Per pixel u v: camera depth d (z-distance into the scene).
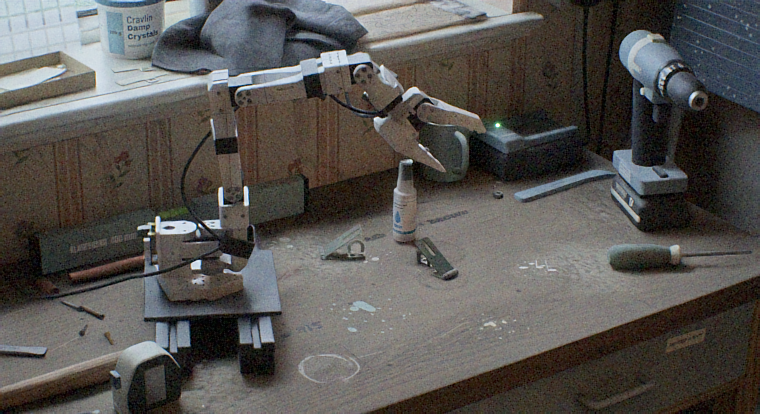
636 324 1.825
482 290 1.885
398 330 1.790
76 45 2.065
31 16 2.026
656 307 1.848
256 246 1.894
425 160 1.742
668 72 1.940
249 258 1.850
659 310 1.843
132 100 1.921
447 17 2.205
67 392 1.650
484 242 2.009
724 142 2.414
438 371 1.705
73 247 1.913
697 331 1.943
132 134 1.975
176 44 2.053
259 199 2.038
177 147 2.021
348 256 1.966
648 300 1.865
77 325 1.788
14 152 1.887
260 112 2.075
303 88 1.677
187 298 1.751
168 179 2.031
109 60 2.048
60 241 1.900
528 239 2.019
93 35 2.115
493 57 2.273
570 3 2.277
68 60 2.002
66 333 1.769
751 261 1.965
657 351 1.911
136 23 2.029
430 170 2.182
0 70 1.971
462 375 1.698
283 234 2.023
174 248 1.749
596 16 2.360
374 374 1.698
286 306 1.840
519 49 2.296
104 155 1.963
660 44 2.002
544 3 2.290
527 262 1.957
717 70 2.233
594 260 1.964
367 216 2.078
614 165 2.110
